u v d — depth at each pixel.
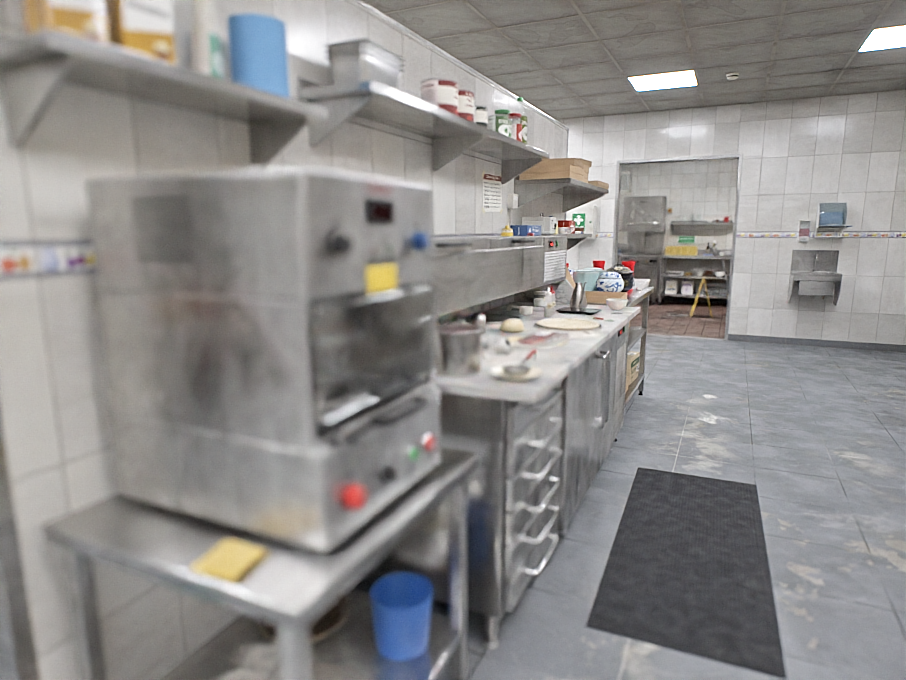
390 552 1.940
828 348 6.647
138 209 1.146
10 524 1.203
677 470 3.287
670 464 3.372
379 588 1.649
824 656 1.849
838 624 1.999
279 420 1.080
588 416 2.537
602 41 4.450
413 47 2.506
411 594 1.684
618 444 3.691
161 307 1.166
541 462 1.975
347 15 2.082
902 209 6.201
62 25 1.075
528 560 1.922
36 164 1.199
